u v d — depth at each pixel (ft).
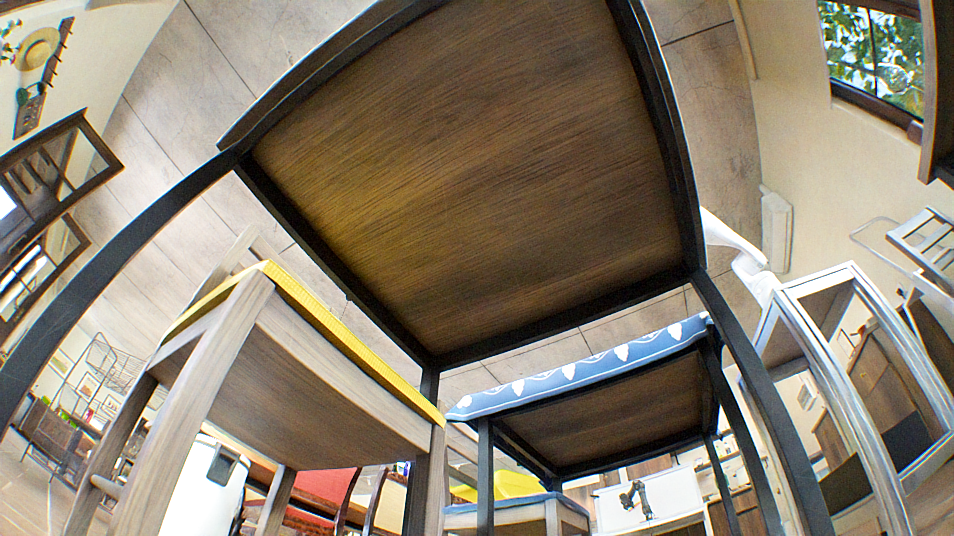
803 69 4.494
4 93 2.276
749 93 7.017
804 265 7.602
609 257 2.232
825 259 6.401
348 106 1.681
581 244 2.178
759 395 1.341
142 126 7.811
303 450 1.807
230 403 1.522
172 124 7.907
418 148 1.829
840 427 1.943
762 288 2.742
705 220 3.095
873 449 0.971
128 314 13.645
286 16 6.459
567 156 1.827
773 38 4.888
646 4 6.114
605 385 2.901
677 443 3.847
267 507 1.808
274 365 1.252
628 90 1.576
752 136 7.746
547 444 3.983
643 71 1.386
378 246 2.233
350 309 12.322
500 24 1.422
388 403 1.577
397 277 2.388
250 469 5.664
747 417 12.174
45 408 10.342
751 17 5.178
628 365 2.749
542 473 4.489
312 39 6.877
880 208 3.818
